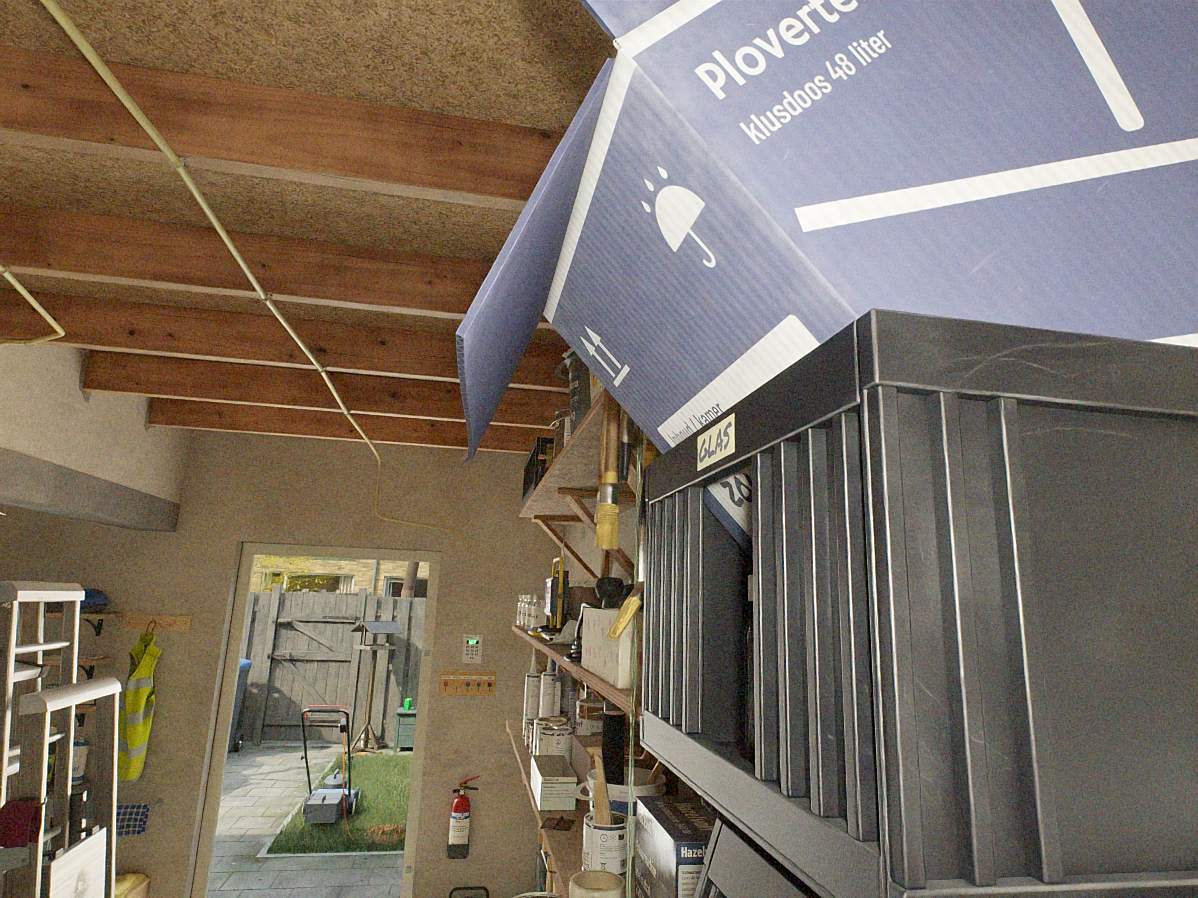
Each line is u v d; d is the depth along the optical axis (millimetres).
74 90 1259
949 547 243
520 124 1415
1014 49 326
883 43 312
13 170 1642
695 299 364
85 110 1256
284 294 1871
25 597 1752
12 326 2296
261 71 1297
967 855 223
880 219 292
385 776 7039
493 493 4249
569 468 1779
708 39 295
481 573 4138
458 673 3984
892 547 237
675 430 499
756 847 418
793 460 322
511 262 277
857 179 294
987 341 262
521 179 1390
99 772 1955
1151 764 247
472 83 1307
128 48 1253
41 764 1636
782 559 312
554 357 2626
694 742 407
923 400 261
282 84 1328
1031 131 317
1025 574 244
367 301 1908
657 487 530
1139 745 248
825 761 269
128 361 2920
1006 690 243
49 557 3735
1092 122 325
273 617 8597
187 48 1248
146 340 2365
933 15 322
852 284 283
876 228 290
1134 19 346
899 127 304
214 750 3788
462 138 1384
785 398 321
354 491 4099
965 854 224
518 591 4157
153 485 3572
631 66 287
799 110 295
